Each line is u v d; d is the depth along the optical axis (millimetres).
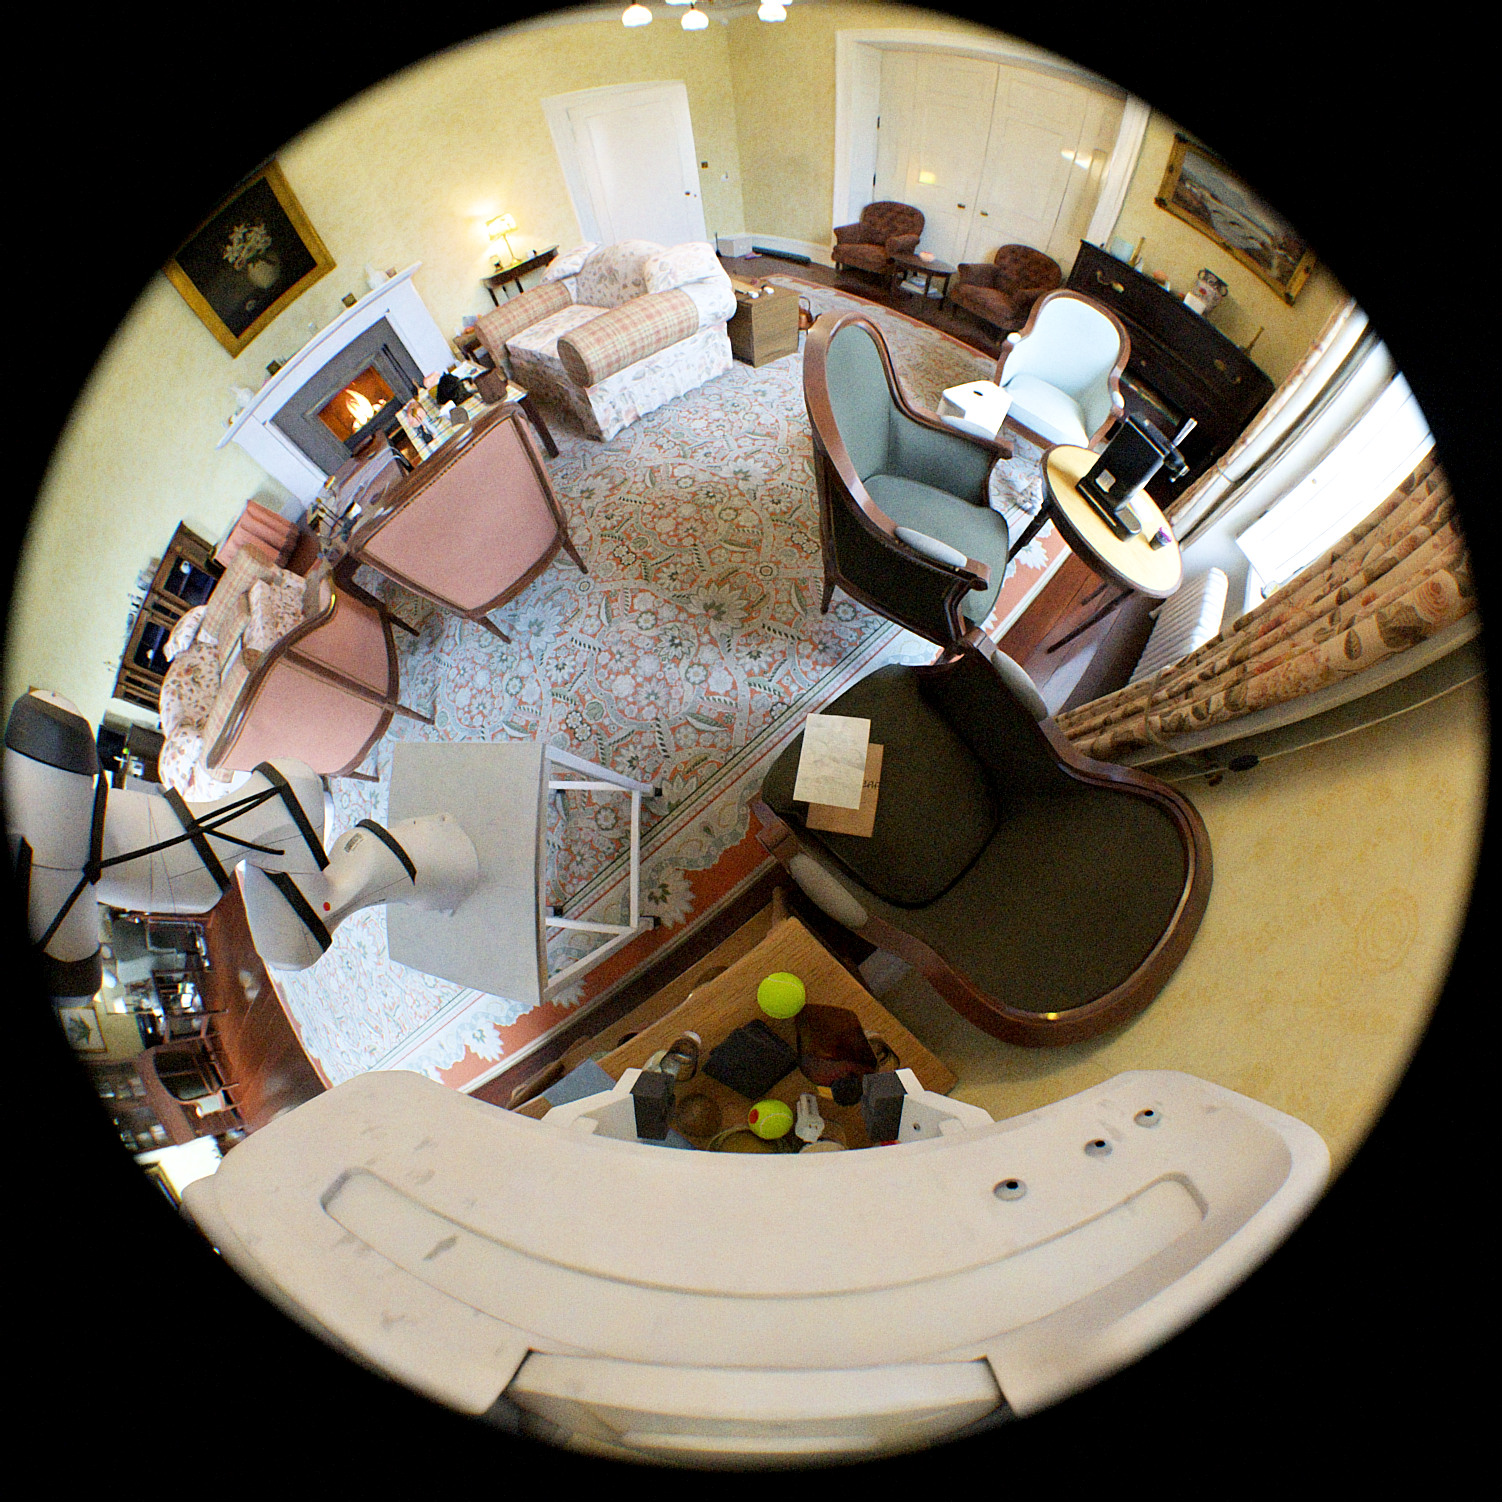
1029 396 1264
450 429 1405
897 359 1943
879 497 1120
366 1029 1160
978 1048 529
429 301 1620
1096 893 500
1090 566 940
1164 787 467
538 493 1094
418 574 943
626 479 1736
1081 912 500
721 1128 477
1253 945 208
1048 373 1301
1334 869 129
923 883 873
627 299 1560
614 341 1290
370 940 1276
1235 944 238
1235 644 410
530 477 1017
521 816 617
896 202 1573
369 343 1522
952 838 883
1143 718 630
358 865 373
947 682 932
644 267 1238
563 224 1678
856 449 1011
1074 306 895
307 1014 1157
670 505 1671
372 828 423
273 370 947
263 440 1290
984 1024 442
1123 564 853
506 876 594
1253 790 350
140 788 986
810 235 2288
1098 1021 323
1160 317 820
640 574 1588
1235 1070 121
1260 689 312
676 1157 54
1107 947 407
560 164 1024
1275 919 194
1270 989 145
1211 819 423
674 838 1337
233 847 191
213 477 1100
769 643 1480
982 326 2150
